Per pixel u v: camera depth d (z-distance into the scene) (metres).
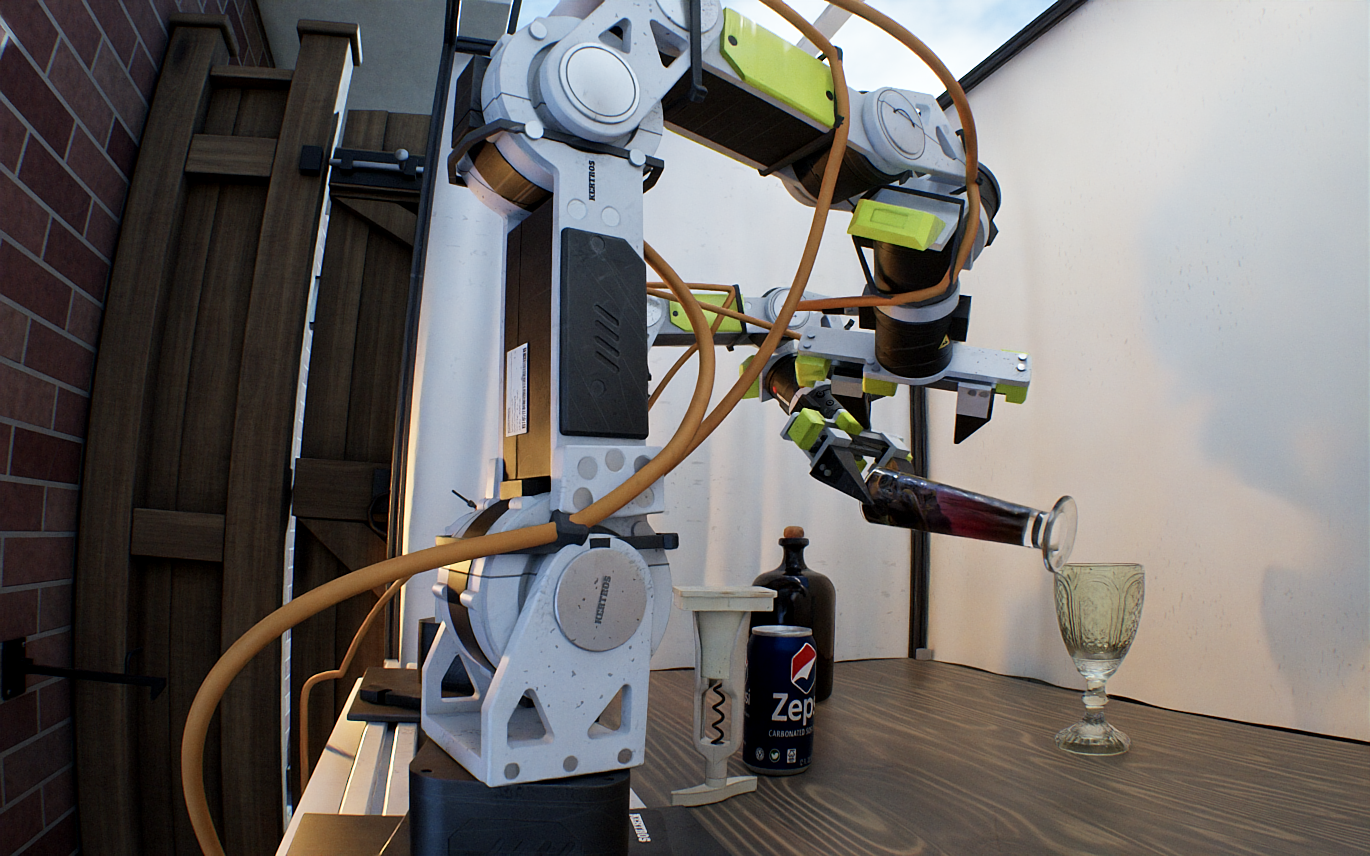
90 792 0.940
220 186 1.163
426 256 1.034
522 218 0.321
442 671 0.293
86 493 1.004
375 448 1.201
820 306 0.484
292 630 1.129
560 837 0.235
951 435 1.180
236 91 1.188
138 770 1.012
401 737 0.510
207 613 1.081
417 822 0.235
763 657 0.595
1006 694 0.868
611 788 0.241
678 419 1.133
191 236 1.144
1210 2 0.694
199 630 1.075
